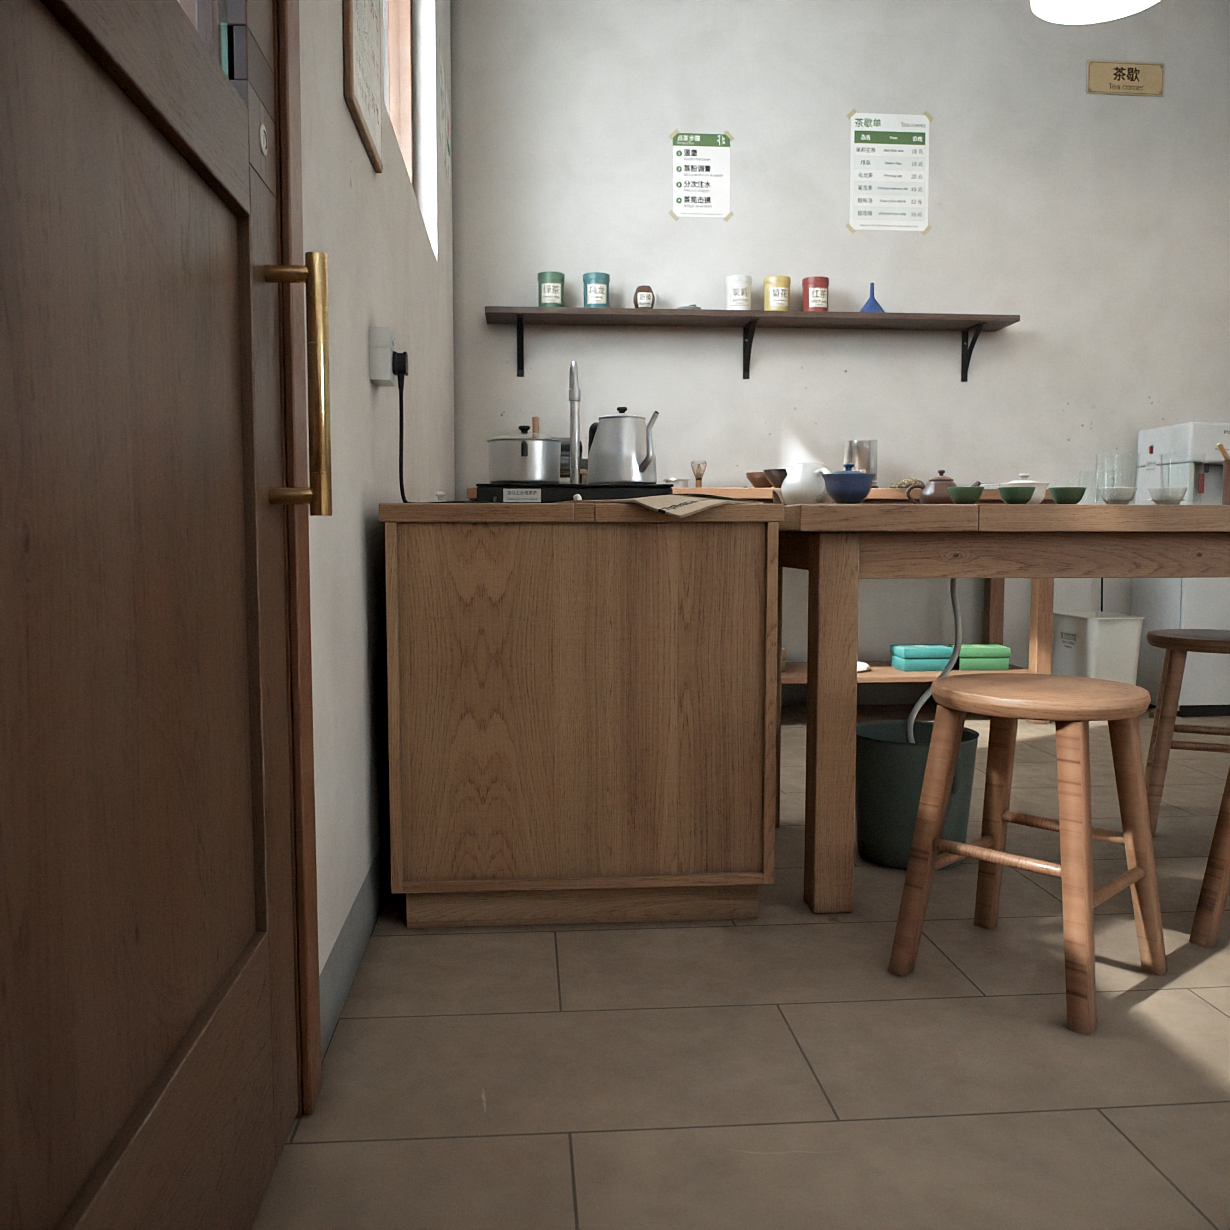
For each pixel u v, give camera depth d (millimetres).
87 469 659
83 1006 646
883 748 2069
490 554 1723
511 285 3877
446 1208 1036
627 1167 1104
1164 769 2300
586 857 1773
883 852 2101
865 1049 1358
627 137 3867
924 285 3990
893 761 2060
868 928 1776
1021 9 3938
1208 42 4000
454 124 3819
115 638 702
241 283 1012
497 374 3898
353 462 1607
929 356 4011
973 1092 1251
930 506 1759
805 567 1974
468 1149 1137
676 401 3954
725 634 1761
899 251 3973
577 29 3825
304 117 1257
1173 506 1790
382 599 1923
